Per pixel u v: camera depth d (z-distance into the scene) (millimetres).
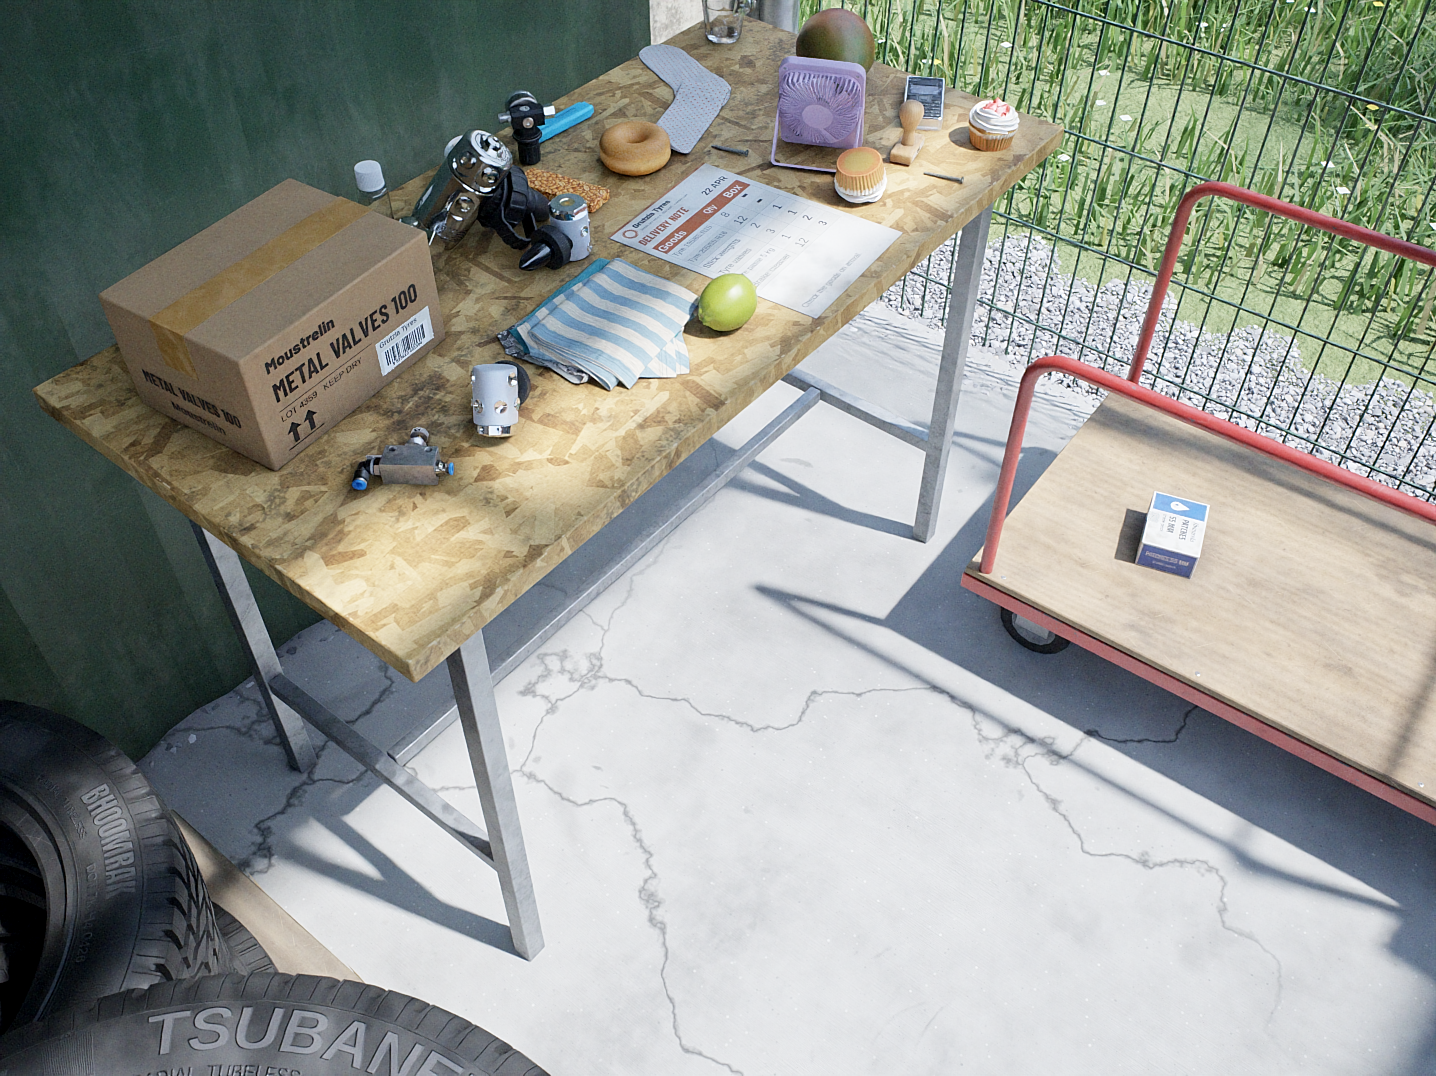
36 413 1552
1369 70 3455
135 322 1258
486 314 1476
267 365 1224
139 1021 790
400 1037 783
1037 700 2049
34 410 1548
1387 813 1905
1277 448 1539
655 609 2181
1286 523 2052
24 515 1593
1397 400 2562
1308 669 1849
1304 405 2548
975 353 2662
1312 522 2054
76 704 1794
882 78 1870
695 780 1946
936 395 2060
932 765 1964
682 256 1554
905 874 1837
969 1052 1660
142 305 1254
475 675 1303
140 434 1334
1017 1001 1707
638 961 1746
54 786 1195
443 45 1775
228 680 2016
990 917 1791
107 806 1177
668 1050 1663
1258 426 2317
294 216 1363
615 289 1466
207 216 1602
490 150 1470
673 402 1368
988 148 1723
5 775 1208
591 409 1361
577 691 2062
